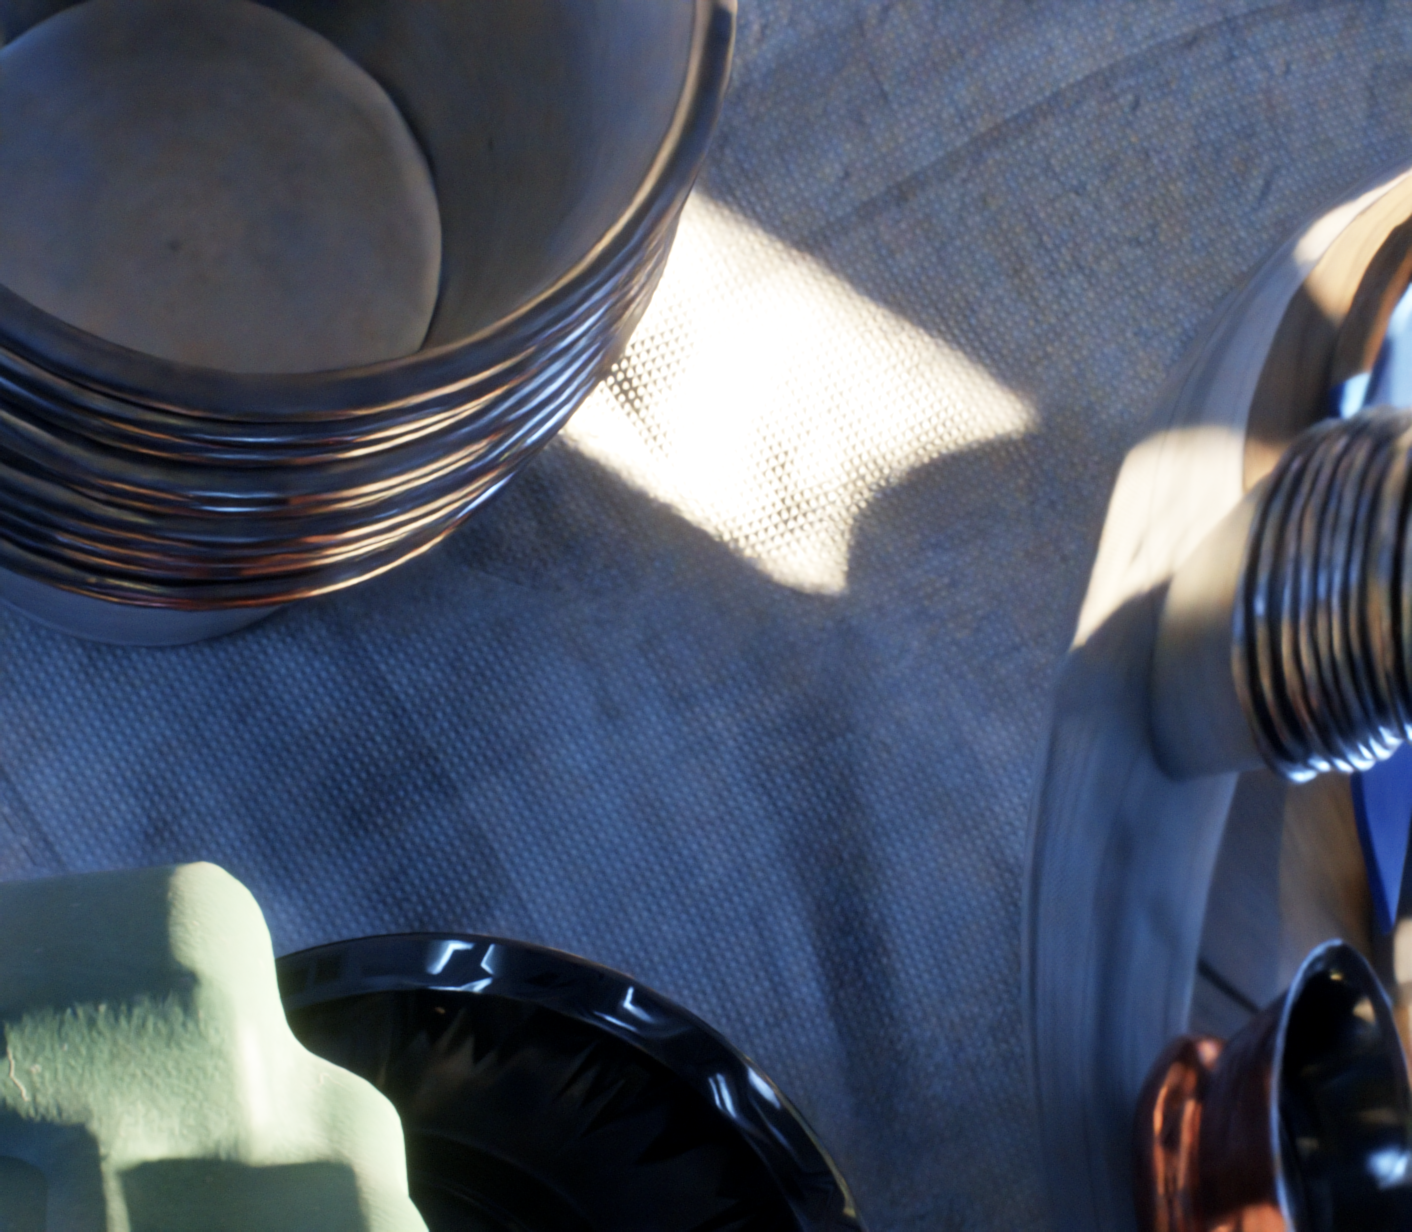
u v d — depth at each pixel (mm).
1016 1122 443
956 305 469
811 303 464
